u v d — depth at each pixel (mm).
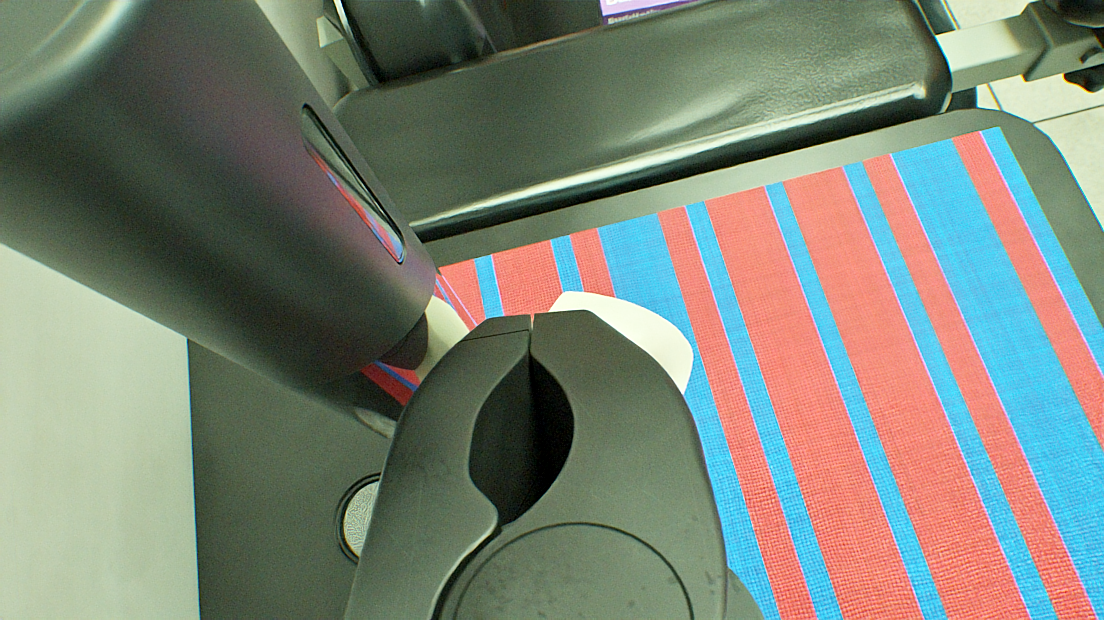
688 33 383
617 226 333
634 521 125
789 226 324
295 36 638
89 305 281
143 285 110
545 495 131
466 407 154
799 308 311
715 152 361
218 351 146
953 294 306
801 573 277
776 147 361
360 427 316
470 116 380
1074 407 286
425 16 384
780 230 324
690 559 117
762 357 306
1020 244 310
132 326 305
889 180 326
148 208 94
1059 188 319
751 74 370
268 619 293
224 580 300
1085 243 310
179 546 299
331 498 307
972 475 282
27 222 90
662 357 286
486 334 186
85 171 85
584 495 130
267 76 103
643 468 134
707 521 123
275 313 130
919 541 276
